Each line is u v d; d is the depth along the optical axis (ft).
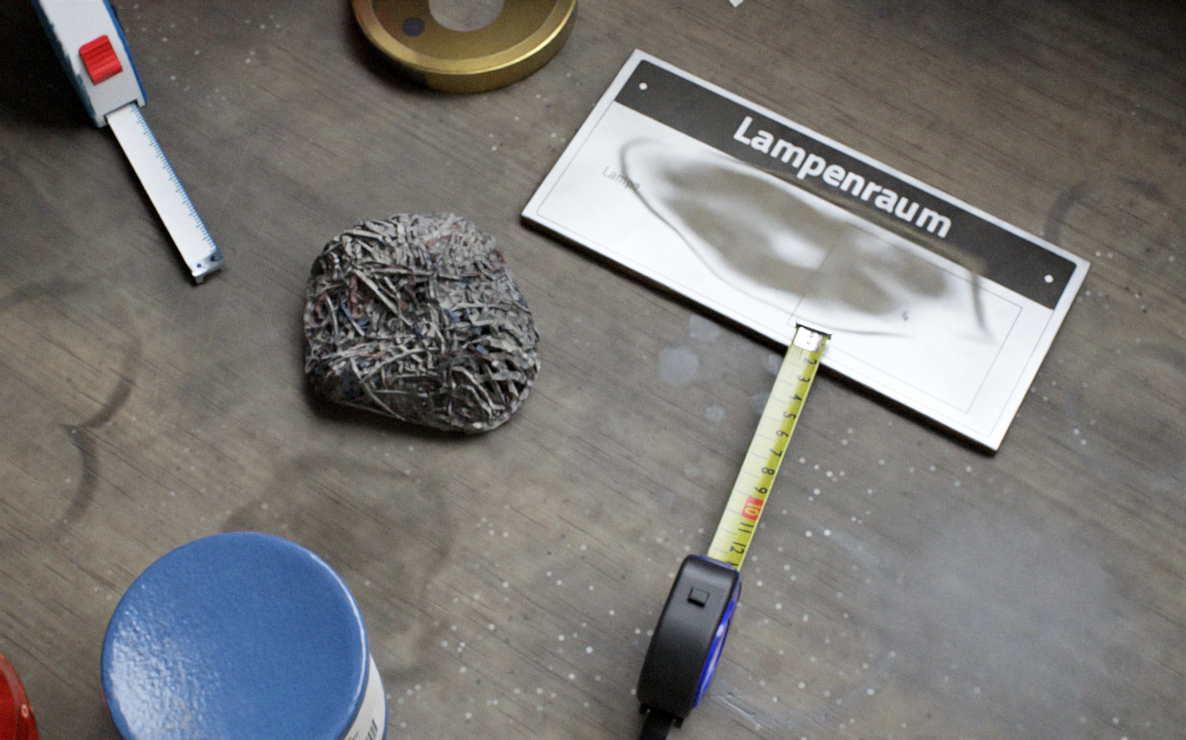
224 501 2.232
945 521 2.206
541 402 2.284
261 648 1.918
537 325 2.331
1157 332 2.314
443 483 2.238
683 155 2.415
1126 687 2.111
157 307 2.350
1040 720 2.096
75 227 2.405
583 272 2.363
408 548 2.202
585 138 2.429
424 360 2.201
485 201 2.412
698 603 1.999
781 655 2.137
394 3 2.549
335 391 2.238
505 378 2.213
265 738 1.875
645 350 2.313
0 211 2.419
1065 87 2.480
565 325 2.330
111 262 2.381
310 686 1.899
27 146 2.463
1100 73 2.489
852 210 2.375
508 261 2.372
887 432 2.259
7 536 2.214
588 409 2.279
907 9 2.539
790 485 2.230
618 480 2.237
